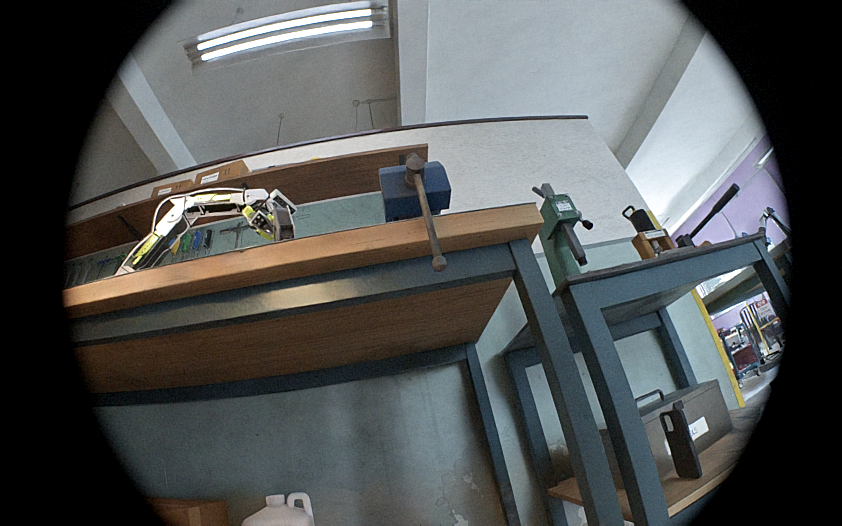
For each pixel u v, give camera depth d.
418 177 0.529
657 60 2.787
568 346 0.463
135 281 0.450
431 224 0.482
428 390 1.087
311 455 0.963
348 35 1.654
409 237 0.503
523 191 1.549
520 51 2.618
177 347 0.670
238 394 0.985
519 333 0.912
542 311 0.490
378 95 2.785
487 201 1.508
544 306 0.495
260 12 1.883
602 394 0.543
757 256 0.689
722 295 1.245
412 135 1.733
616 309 0.941
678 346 1.093
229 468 0.916
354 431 1.010
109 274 1.238
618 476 0.640
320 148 1.673
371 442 0.995
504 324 1.212
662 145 4.070
